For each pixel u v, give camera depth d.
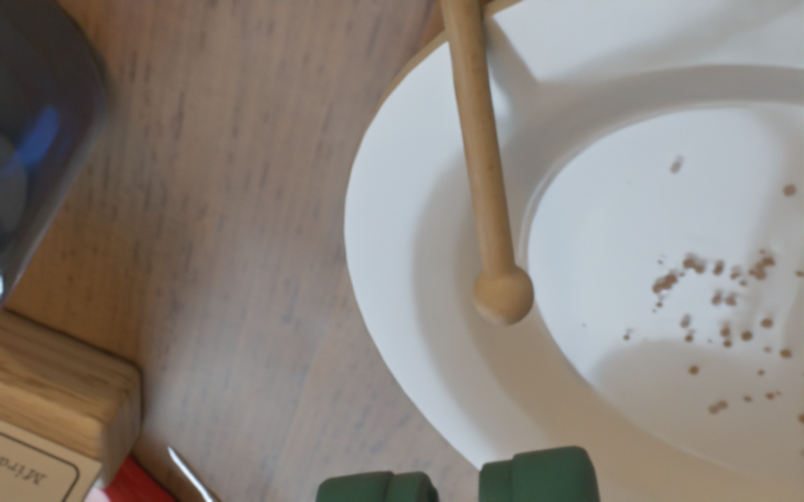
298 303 0.382
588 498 0.139
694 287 0.315
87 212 0.388
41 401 0.419
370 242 0.326
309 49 0.316
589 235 0.315
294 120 0.334
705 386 0.336
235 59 0.327
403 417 0.402
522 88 0.280
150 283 0.401
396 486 0.145
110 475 0.439
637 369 0.341
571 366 0.348
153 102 0.347
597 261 0.320
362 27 0.306
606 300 0.328
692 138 0.286
